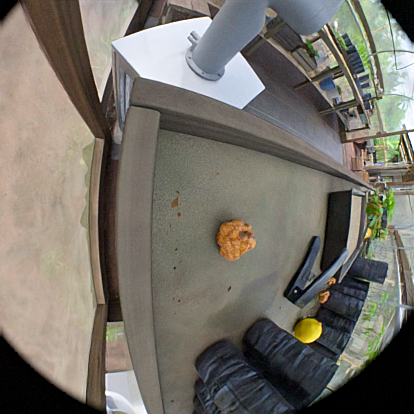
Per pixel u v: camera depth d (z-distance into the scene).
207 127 0.128
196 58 0.317
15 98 0.490
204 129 0.133
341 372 10.582
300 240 0.242
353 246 0.370
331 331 0.237
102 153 0.631
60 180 0.646
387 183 1.919
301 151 0.179
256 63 1.424
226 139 0.156
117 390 0.454
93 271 0.573
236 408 0.058
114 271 0.748
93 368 0.236
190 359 0.131
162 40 0.303
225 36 0.233
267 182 0.193
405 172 4.385
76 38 0.157
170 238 0.132
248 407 0.056
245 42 0.244
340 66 1.116
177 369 0.121
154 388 0.074
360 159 3.369
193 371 0.131
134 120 0.088
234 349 0.136
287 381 0.084
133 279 0.082
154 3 0.888
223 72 0.373
